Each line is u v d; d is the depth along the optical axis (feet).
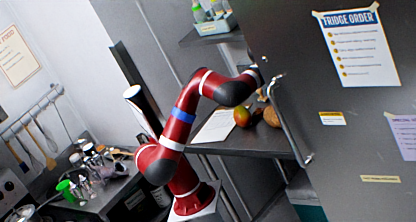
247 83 9.177
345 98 8.122
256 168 13.700
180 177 10.416
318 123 8.694
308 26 7.744
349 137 8.515
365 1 7.054
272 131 10.995
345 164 8.890
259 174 13.772
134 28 11.525
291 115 8.910
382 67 7.477
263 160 13.799
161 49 11.916
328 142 8.813
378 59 7.439
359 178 8.901
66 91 13.301
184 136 9.515
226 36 11.017
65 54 12.437
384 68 7.469
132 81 11.662
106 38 11.310
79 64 12.366
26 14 12.359
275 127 10.875
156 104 11.977
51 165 13.077
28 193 12.760
